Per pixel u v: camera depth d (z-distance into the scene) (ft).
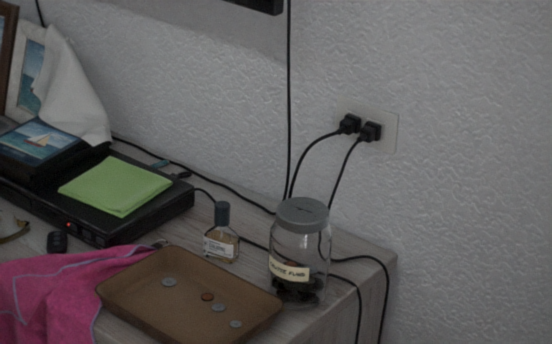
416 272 5.768
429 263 5.689
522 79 4.936
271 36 5.802
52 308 5.162
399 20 5.250
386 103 5.486
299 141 5.953
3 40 6.814
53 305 5.158
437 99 5.280
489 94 5.080
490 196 5.289
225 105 6.208
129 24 6.466
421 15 5.159
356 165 5.761
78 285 5.277
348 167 5.801
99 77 6.820
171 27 6.252
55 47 6.495
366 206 5.821
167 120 6.563
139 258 5.448
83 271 5.300
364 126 5.513
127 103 6.739
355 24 5.425
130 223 5.606
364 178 5.759
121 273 5.249
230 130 6.256
